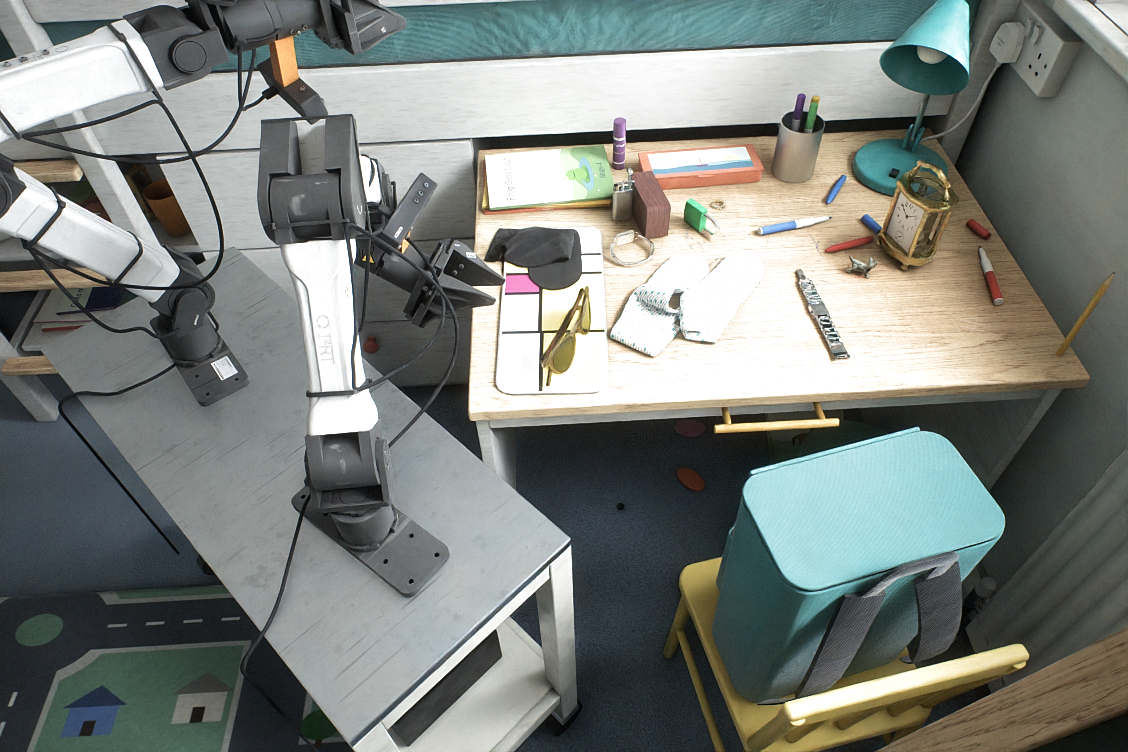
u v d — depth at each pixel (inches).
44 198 32.55
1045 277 48.75
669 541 63.84
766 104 52.77
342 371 31.05
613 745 53.74
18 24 45.35
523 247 47.81
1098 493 39.62
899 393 40.67
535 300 45.04
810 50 50.13
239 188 55.64
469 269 41.40
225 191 55.77
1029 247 50.21
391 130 52.79
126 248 36.04
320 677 31.28
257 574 34.29
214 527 35.88
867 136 55.44
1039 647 45.28
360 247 39.89
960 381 40.56
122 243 35.83
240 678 57.06
